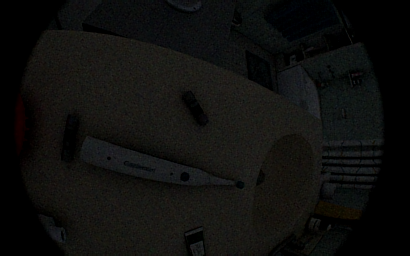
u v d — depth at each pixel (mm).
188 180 174
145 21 280
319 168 499
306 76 1612
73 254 101
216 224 218
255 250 270
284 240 345
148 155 160
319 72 1534
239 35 1541
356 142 853
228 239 229
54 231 80
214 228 215
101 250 126
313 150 457
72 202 121
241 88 264
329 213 461
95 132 145
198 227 201
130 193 160
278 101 329
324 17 828
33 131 101
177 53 203
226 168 234
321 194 719
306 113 428
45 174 106
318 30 1041
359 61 963
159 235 170
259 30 1441
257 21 1301
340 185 923
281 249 310
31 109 100
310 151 465
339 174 1004
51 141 115
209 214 213
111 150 132
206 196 212
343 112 1410
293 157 529
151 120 180
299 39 1398
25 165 90
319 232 412
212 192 218
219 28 392
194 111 203
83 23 206
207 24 370
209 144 221
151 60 183
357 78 1222
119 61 162
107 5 229
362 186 709
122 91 163
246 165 258
